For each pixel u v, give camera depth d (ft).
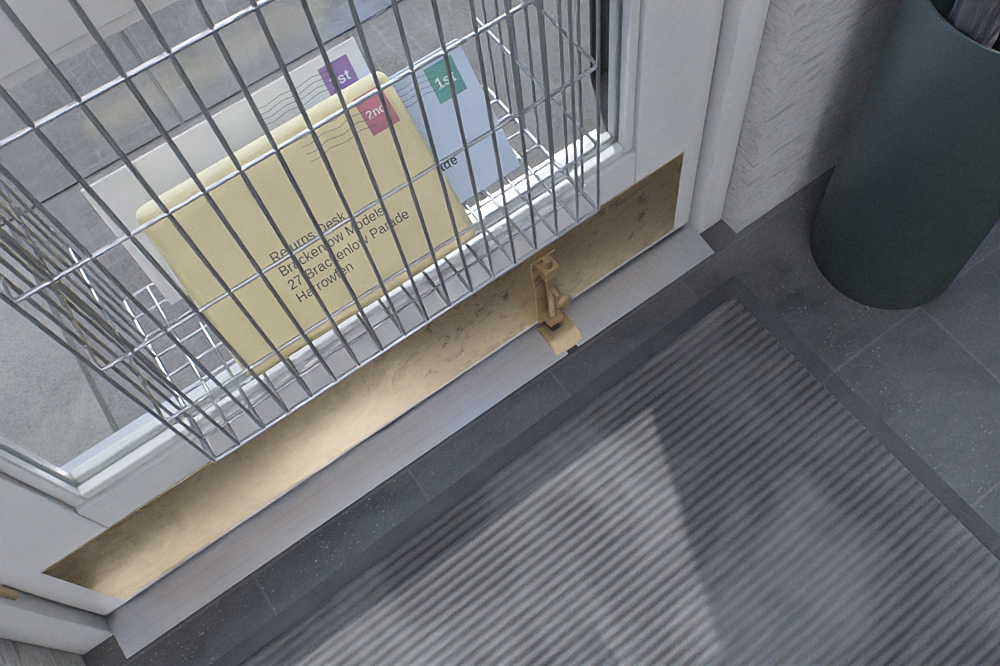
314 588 3.525
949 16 2.620
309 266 2.067
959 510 3.472
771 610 3.346
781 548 3.443
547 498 3.595
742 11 2.889
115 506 2.943
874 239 3.499
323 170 2.049
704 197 3.847
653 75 2.978
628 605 3.390
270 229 2.028
